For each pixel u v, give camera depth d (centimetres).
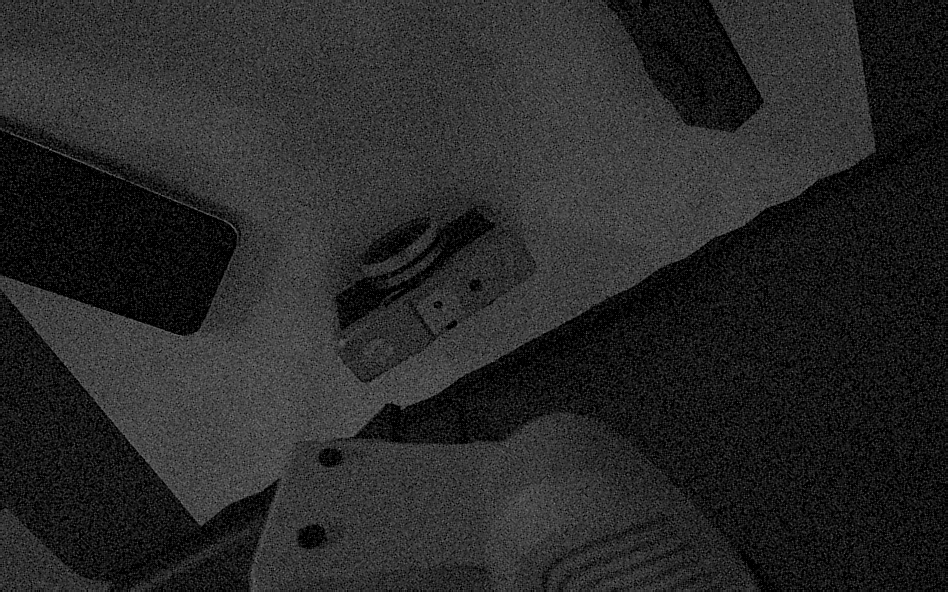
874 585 43.7
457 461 17.2
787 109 40.3
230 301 35.7
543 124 36.7
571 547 9.0
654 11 32.0
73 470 37.0
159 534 39.8
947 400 43.7
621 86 37.1
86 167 30.8
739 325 42.2
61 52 29.9
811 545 43.2
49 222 31.3
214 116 32.3
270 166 33.8
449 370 40.5
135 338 35.1
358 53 33.0
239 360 37.0
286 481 16.0
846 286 42.7
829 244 42.5
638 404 41.8
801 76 39.8
